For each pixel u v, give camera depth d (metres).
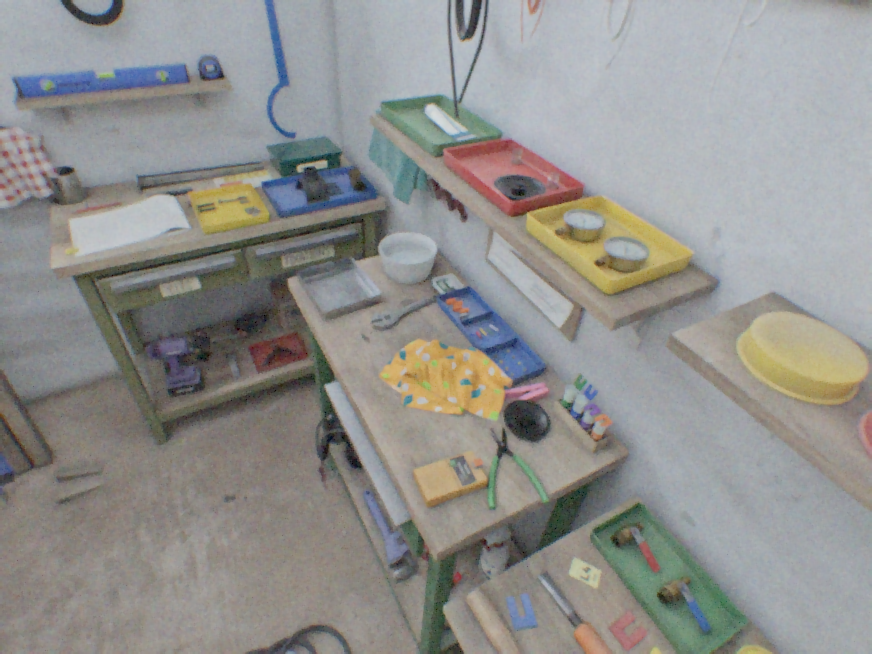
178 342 1.803
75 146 1.649
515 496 0.930
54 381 2.099
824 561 0.742
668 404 0.919
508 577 0.899
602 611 0.865
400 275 1.375
